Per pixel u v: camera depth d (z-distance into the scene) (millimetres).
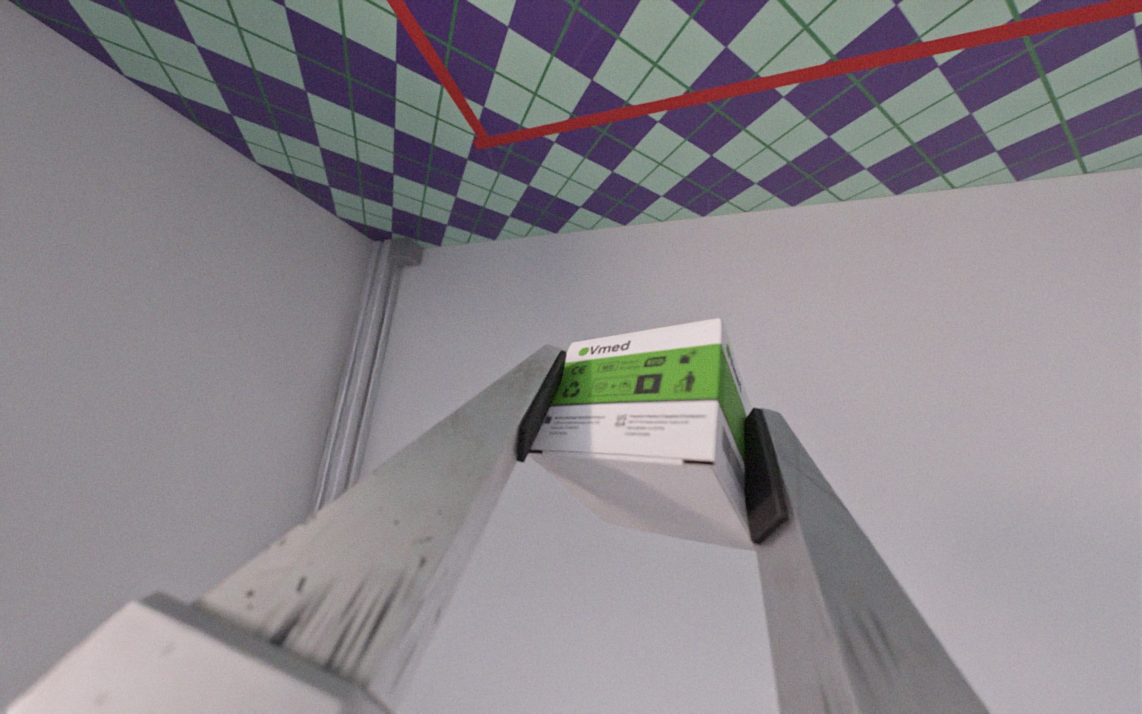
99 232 318
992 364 350
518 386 82
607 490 92
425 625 50
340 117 362
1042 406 331
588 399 92
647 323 466
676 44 274
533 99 328
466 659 421
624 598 390
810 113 323
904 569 329
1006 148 345
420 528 52
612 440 78
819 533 63
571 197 461
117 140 329
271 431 453
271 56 305
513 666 404
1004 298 361
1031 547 309
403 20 270
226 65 316
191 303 379
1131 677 274
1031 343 345
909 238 401
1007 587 306
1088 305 340
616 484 86
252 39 292
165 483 358
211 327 395
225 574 406
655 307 468
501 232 555
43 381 289
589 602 399
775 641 60
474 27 272
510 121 353
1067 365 333
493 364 519
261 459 442
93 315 315
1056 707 281
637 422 78
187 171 376
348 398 532
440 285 589
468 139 379
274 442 456
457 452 64
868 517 346
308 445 499
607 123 348
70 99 303
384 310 591
